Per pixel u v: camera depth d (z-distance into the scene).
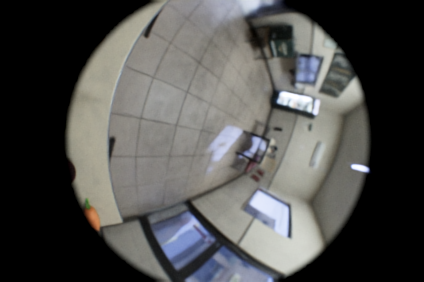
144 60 0.531
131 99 0.594
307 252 0.654
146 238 0.668
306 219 1.556
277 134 3.649
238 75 1.497
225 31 0.911
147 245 0.580
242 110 2.012
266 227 1.351
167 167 1.119
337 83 1.153
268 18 0.810
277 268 0.528
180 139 1.140
